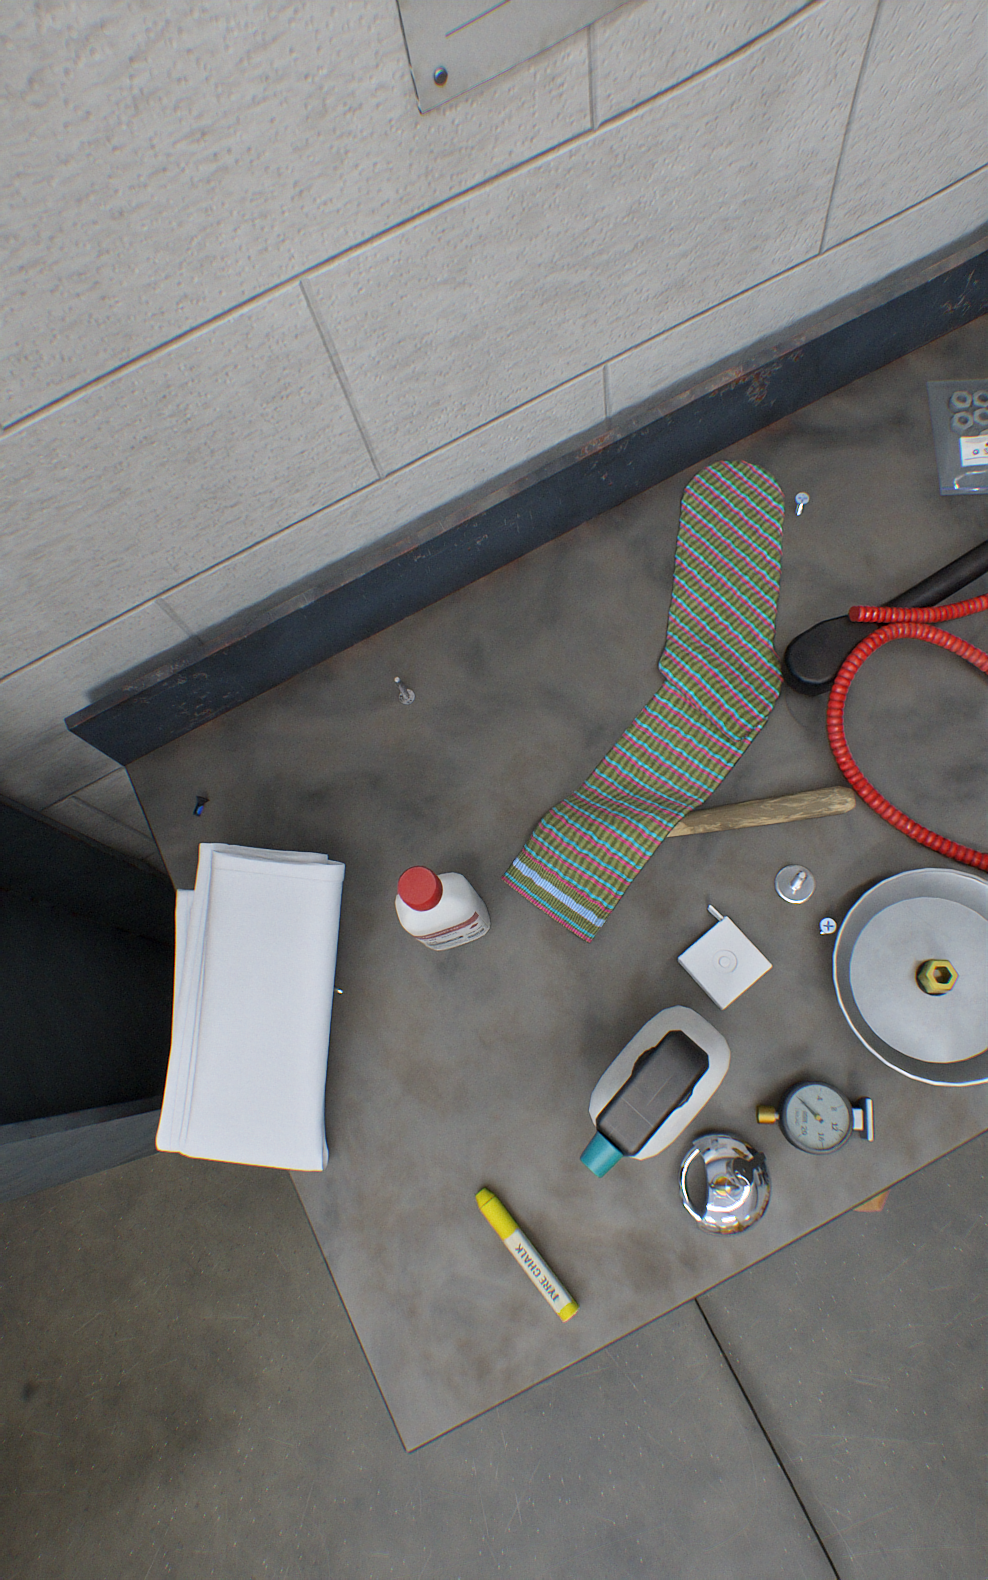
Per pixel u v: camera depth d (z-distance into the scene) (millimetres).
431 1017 761
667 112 601
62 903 1048
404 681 848
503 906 779
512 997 758
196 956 741
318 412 681
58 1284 1602
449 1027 757
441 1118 738
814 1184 694
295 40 469
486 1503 1437
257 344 608
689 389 863
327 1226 725
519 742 819
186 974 739
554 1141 723
